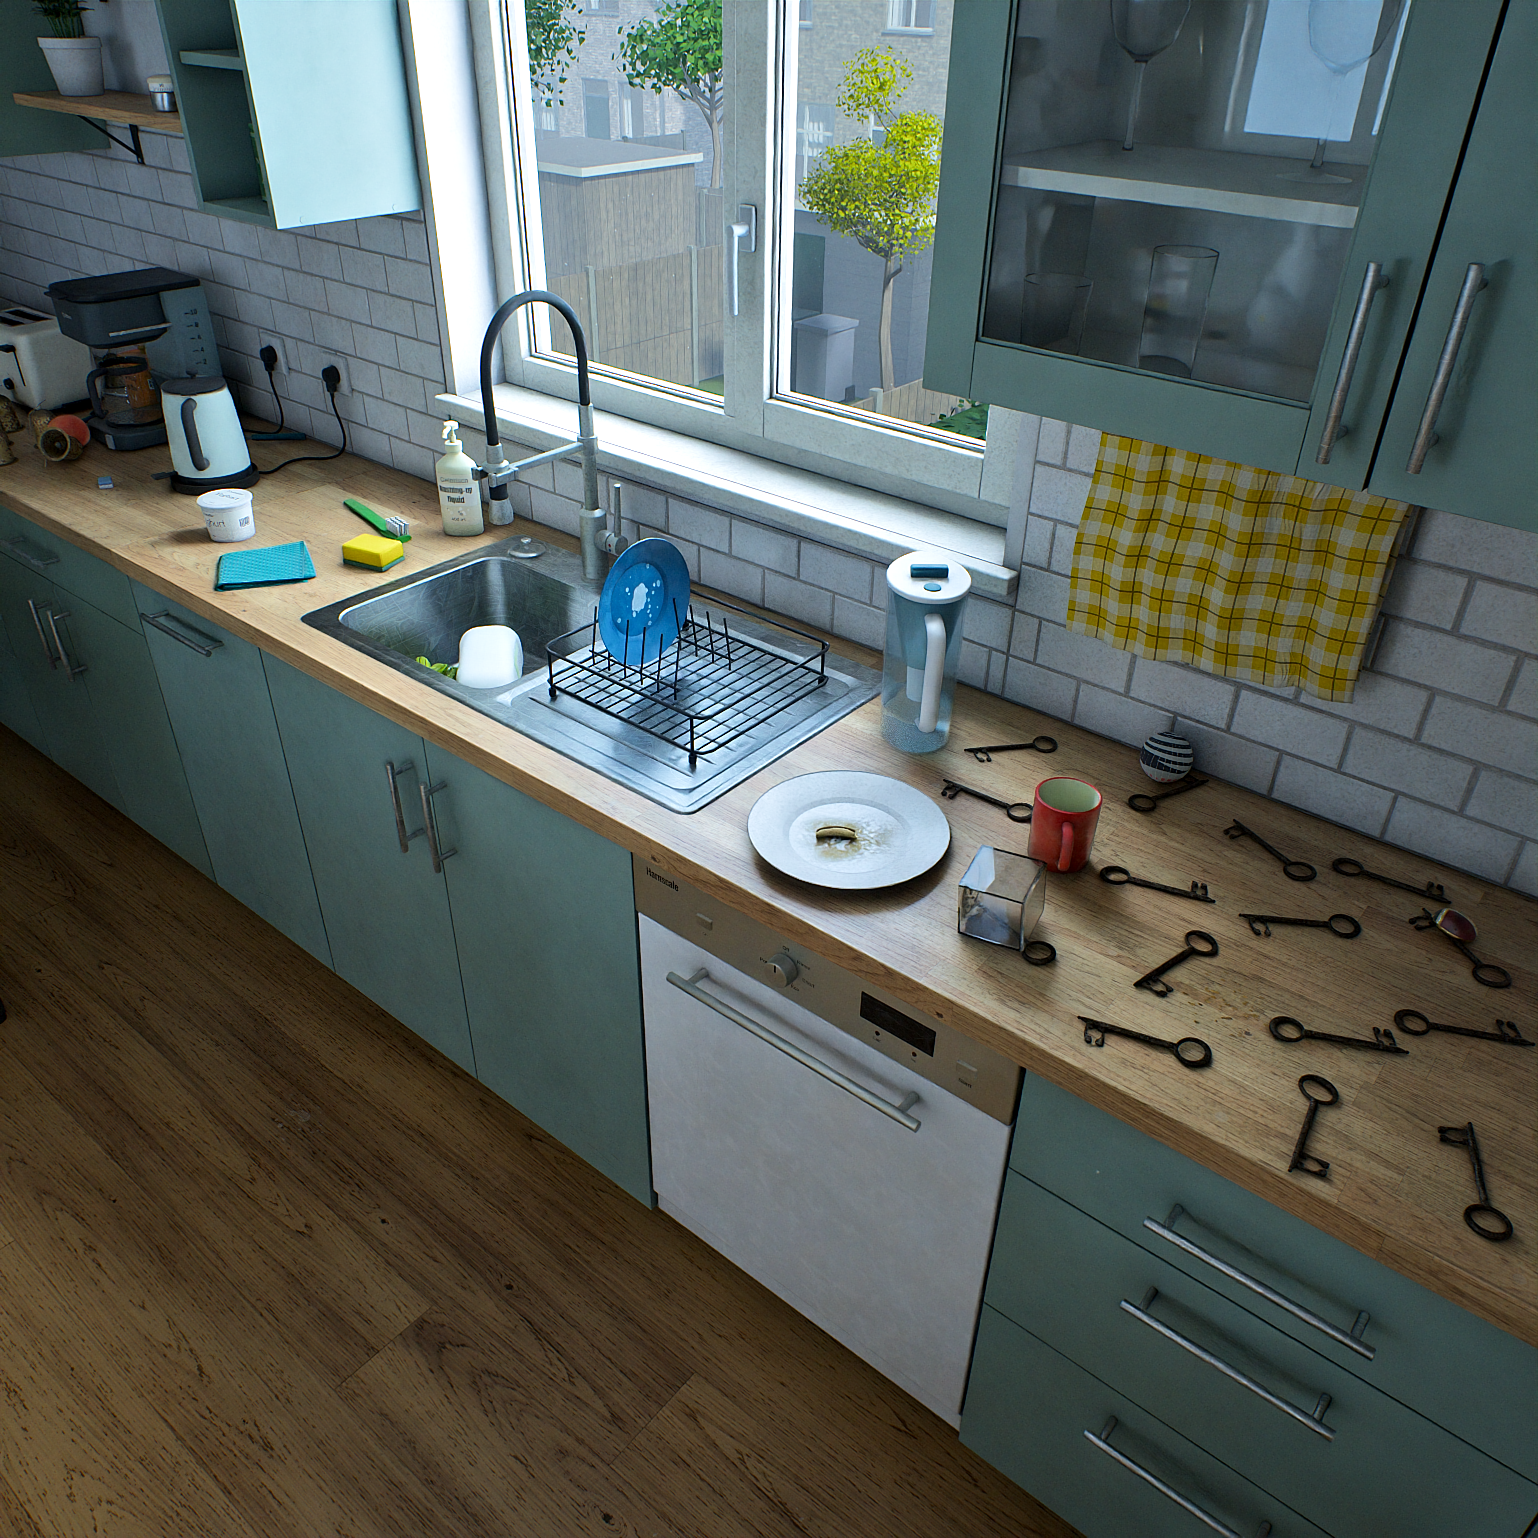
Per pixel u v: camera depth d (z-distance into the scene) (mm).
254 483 2612
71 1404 1883
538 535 2419
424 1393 1909
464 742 1789
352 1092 2410
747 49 1846
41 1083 2413
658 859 1601
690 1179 1943
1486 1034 1319
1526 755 1458
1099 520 1605
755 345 2069
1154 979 1383
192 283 2724
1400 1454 1239
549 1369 1946
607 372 2387
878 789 1671
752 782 1707
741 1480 1809
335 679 1962
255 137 2030
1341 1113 1232
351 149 2148
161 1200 2193
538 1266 2098
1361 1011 1354
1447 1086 1265
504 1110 2380
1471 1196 1151
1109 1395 1498
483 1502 1776
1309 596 1484
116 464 2702
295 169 2085
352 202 2184
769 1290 2069
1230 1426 1383
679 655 2022
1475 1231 1116
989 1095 1402
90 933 2782
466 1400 1901
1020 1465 1686
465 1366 1947
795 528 2044
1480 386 1035
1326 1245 1188
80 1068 2447
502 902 1955
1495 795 1500
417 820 2023
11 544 2621
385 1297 2044
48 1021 2552
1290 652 1526
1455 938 1446
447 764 1883
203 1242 2123
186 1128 2328
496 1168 2266
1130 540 1580
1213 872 1557
